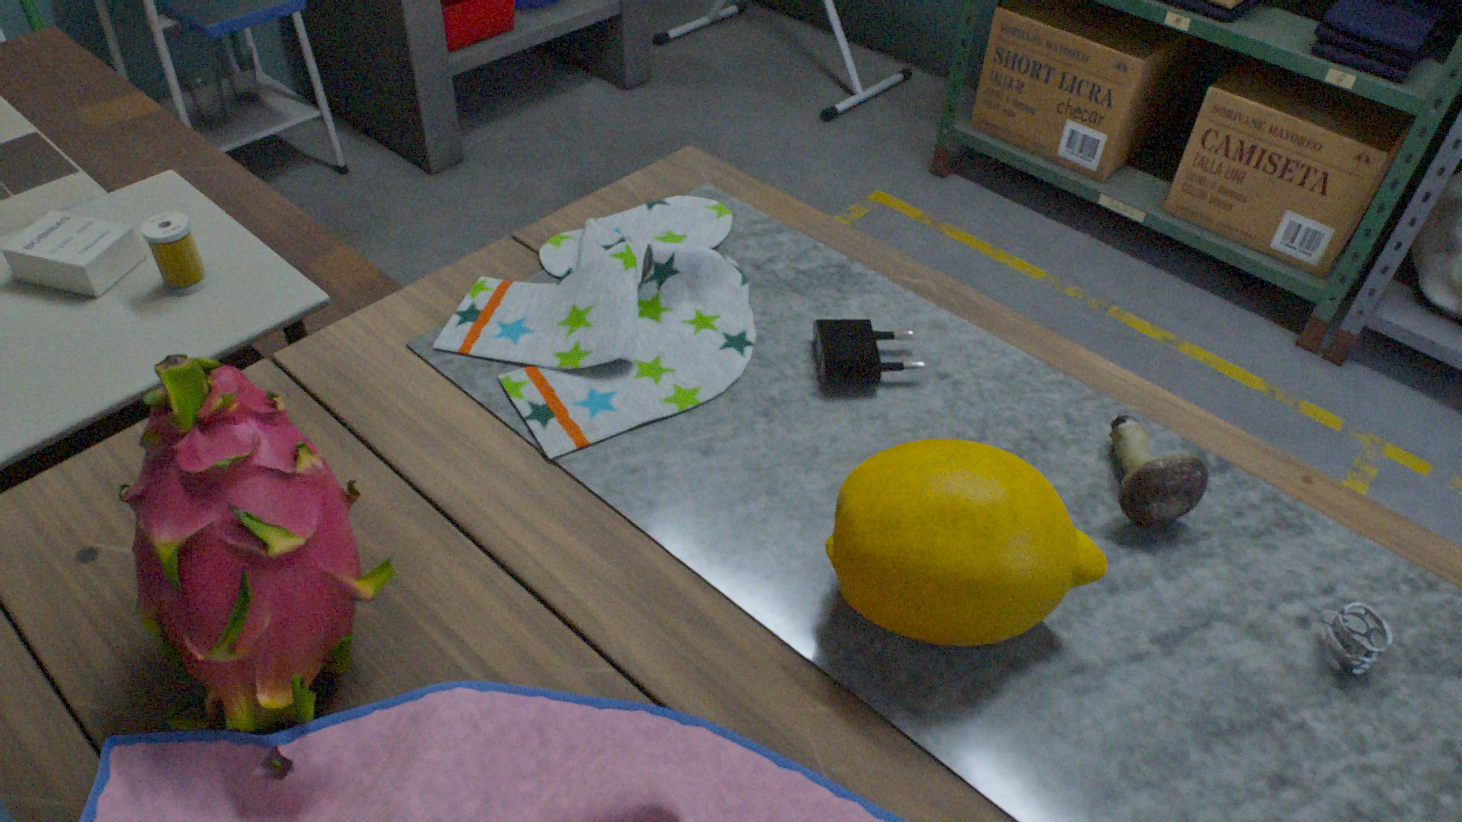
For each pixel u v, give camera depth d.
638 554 0.414
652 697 0.369
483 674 0.370
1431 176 1.645
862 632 0.390
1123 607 0.404
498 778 0.329
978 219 2.220
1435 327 1.803
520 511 0.427
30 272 0.600
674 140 2.406
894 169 2.357
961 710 0.367
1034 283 2.058
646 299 0.525
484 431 0.460
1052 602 0.359
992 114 2.203
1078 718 0.367
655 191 0.612
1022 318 0.539
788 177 2.308
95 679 0.360
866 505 0.357
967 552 0.342
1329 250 1.859
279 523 0.328
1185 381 1.859
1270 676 0.383
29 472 0.584
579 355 0.487
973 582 0.342
